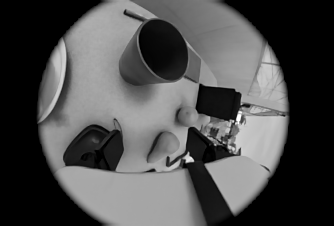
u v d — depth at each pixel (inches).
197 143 2.77
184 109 9.31
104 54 3.99
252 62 11.24
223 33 8.57
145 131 7.91
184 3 5.38
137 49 2.21
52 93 2.25
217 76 28.09
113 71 4.77
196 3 4.90
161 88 7.86
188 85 10.60
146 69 2.70
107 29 3.36
